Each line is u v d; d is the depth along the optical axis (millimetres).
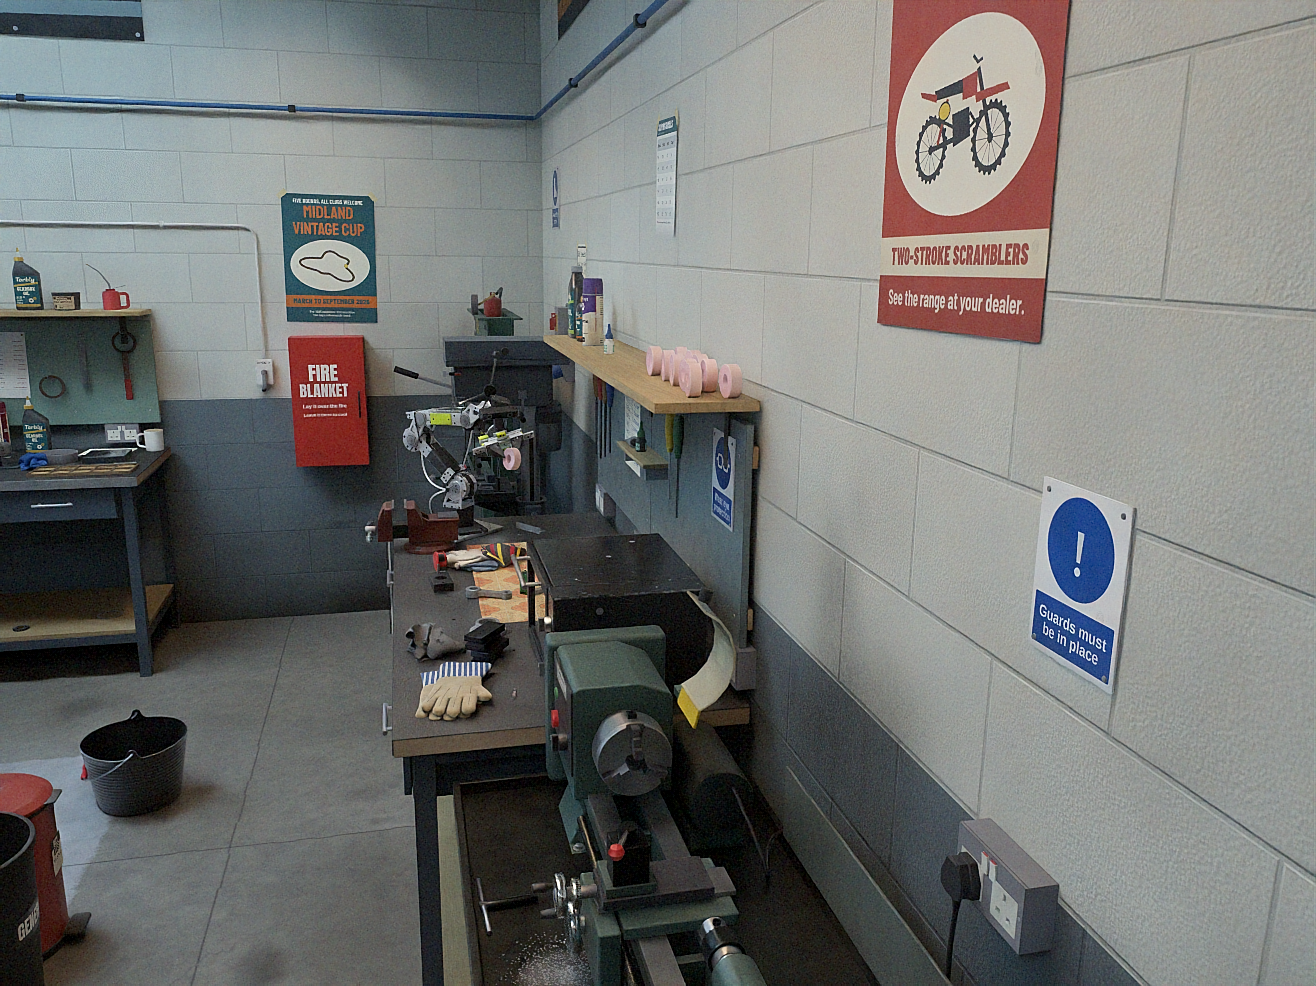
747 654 2196
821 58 1740
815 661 1880
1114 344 1055
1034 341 1182
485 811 1972
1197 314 944
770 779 2149
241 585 5196
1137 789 1050
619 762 1678
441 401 5220
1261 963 903
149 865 3157
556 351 3794
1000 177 1235
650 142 2920
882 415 1575
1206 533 944
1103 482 1081
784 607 2025
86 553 4993
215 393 4965
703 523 2431
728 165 2248
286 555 5214
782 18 1905
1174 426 978
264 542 5175
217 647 4869
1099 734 1105
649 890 1436
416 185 4964
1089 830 1128
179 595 5137
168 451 4905
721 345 2352
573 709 1751
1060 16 1111
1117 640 1069
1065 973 1182
